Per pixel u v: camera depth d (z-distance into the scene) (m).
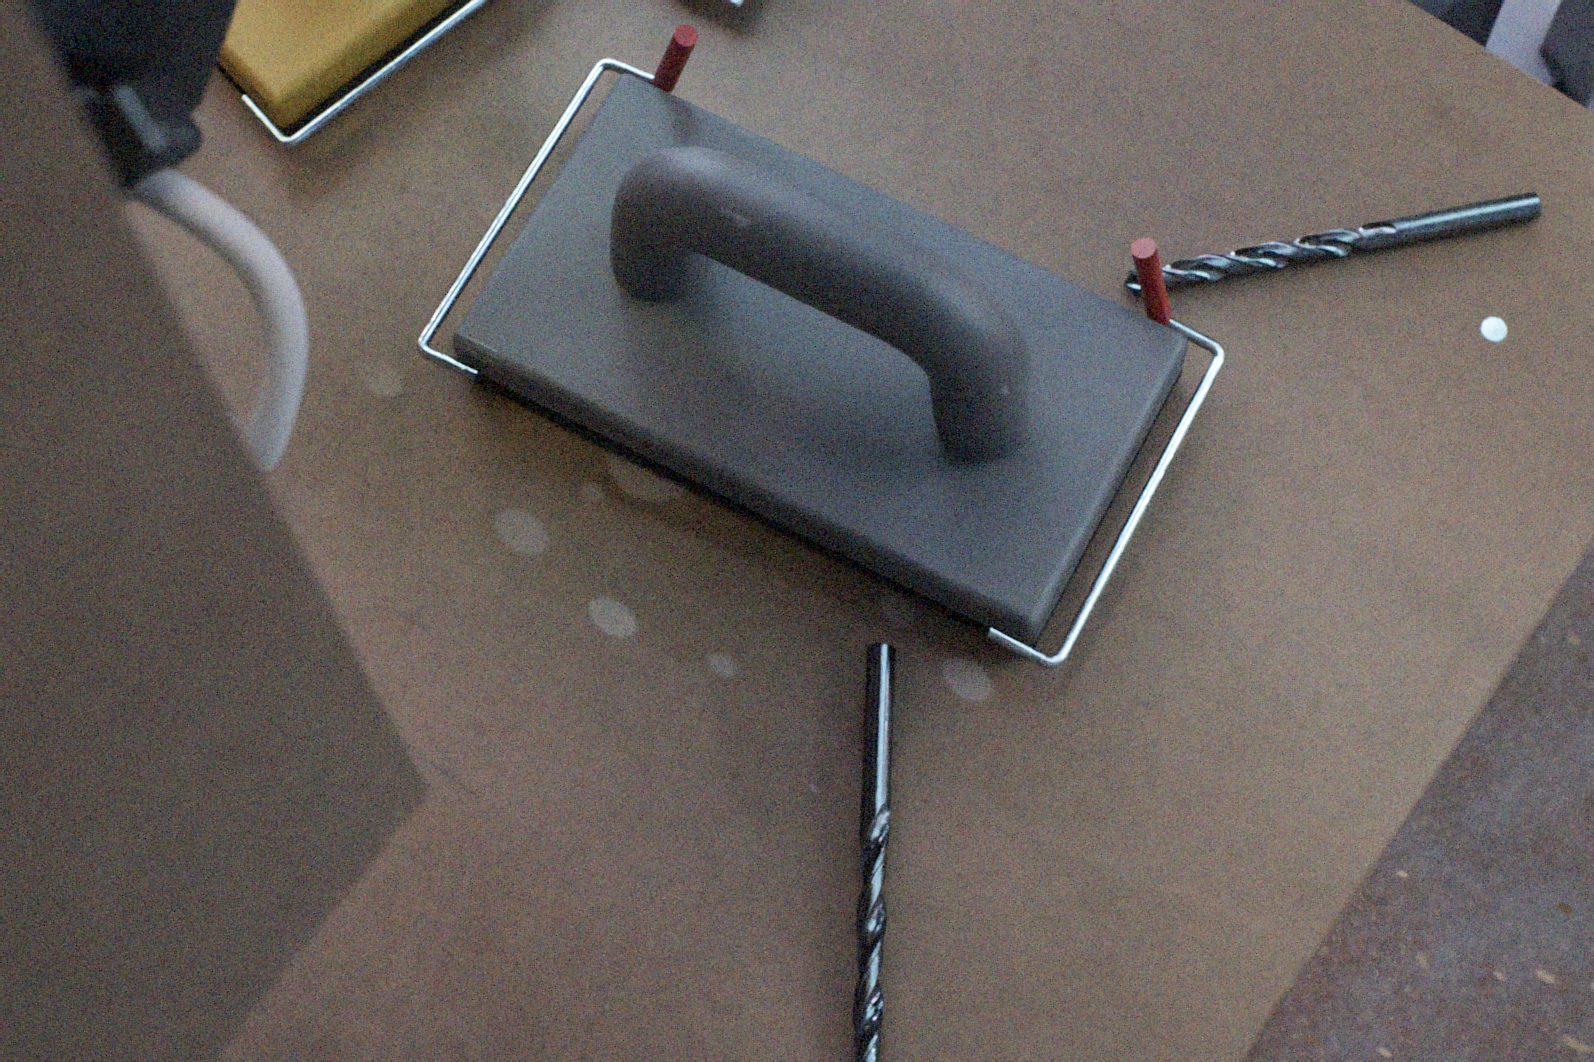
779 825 0.660
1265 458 0.691
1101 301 0.682
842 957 0.648
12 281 0.156
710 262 0.687
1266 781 0.662
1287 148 0.722
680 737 0.668
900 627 0.677
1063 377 0.674
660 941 0.650
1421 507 0.686
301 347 0.342
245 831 0.241
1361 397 0.696
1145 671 0.672
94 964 0.228
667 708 0.671
